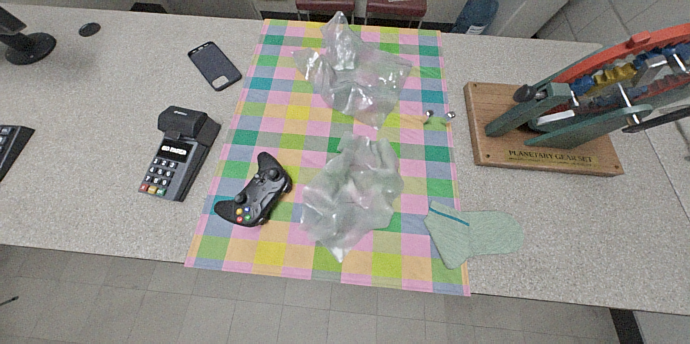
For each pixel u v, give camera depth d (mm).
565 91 256
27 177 369
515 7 1340
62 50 479
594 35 1267
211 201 354
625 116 261
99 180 367
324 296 1102
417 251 327
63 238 332
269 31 503
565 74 282
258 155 355
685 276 316
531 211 351
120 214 346
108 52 477
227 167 376
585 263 322
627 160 385
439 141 397
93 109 421
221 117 415
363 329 1051
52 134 400
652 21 1021
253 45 487
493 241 330
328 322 1063
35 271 1140
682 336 853
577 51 484
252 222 309
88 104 425
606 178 372
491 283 312
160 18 519
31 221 342
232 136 399
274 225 340
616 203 356
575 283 312
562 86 259
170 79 449
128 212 347
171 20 516
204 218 344
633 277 315
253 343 1029
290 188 351
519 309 1085
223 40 492
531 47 488
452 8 1612
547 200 357
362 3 1638
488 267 320
